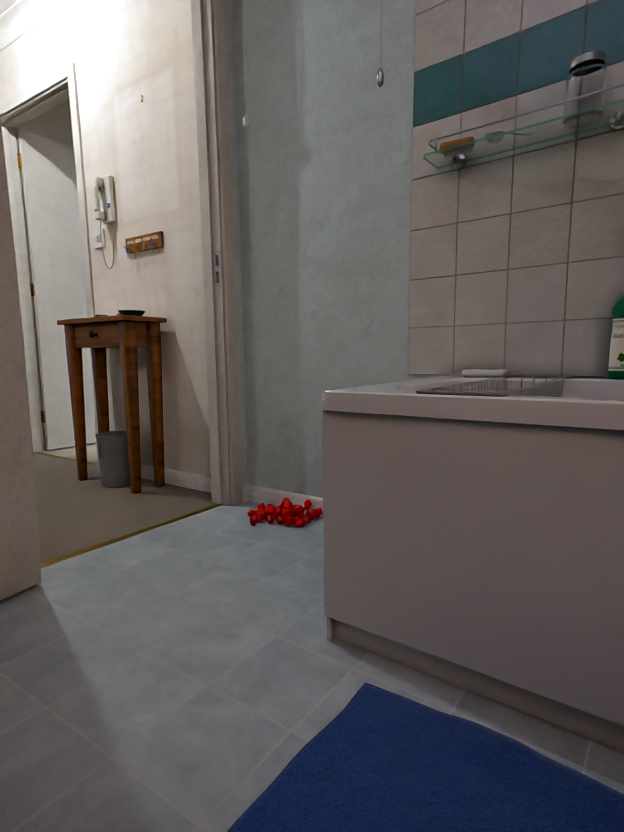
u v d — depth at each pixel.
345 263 1.778
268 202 1.948
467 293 1.533
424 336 1.626
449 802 0.712
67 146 3.363
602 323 1.339
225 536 1.743
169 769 0.778
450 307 1.567
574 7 1.312
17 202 3.175
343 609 1.058
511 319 1.467
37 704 0.928
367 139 1.681
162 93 2.222
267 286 1.995
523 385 1.385
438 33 1.510
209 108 1.920
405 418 0.928
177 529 1.821
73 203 3.411
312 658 1.043
